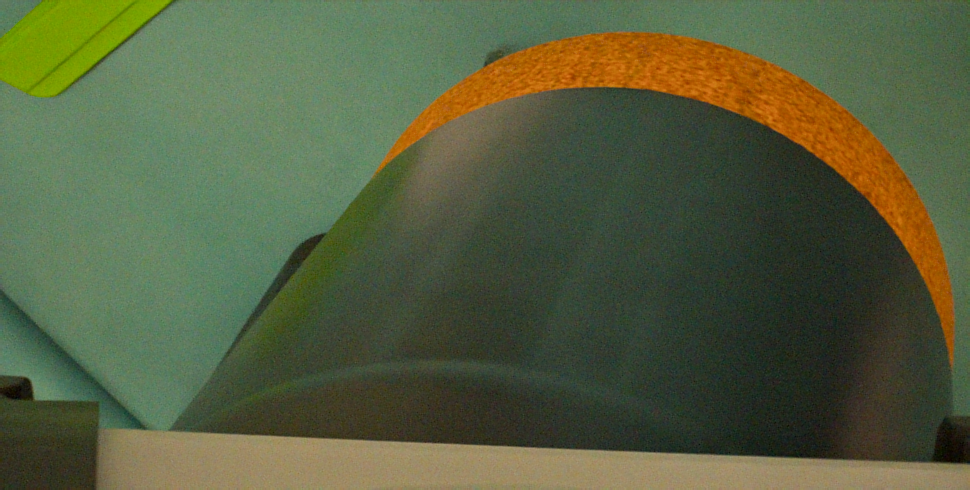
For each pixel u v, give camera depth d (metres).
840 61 0.627
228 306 0.769
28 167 0.750
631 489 0.127
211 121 0.711
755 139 0.245
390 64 0.674
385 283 0.209
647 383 0.189
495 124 0.247
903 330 0.233
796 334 0.210
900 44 0.617
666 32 0.637
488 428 0.177
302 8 0.669
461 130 0.250
